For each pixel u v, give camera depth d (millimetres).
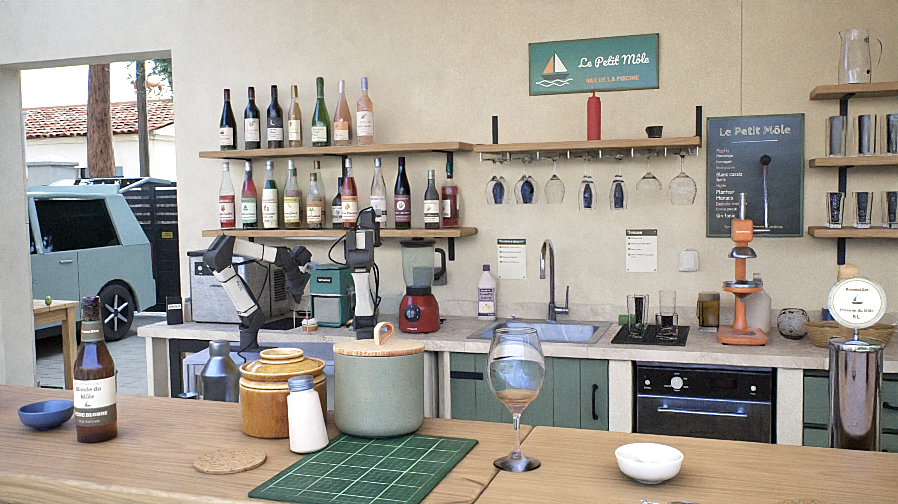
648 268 3428
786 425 2746
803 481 1056
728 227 3304
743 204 2947
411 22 3695
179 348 3535
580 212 3509
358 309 2884
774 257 3271
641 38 3361
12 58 4446
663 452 1100
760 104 3248
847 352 1208
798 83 3198
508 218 3613
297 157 3929
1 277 4594
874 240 3151
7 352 4635
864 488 1028
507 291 3638
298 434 1193
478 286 3552
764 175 2998
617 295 3483
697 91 3321
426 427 1329
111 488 1087
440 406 3247
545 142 3235
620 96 3420
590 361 2945
